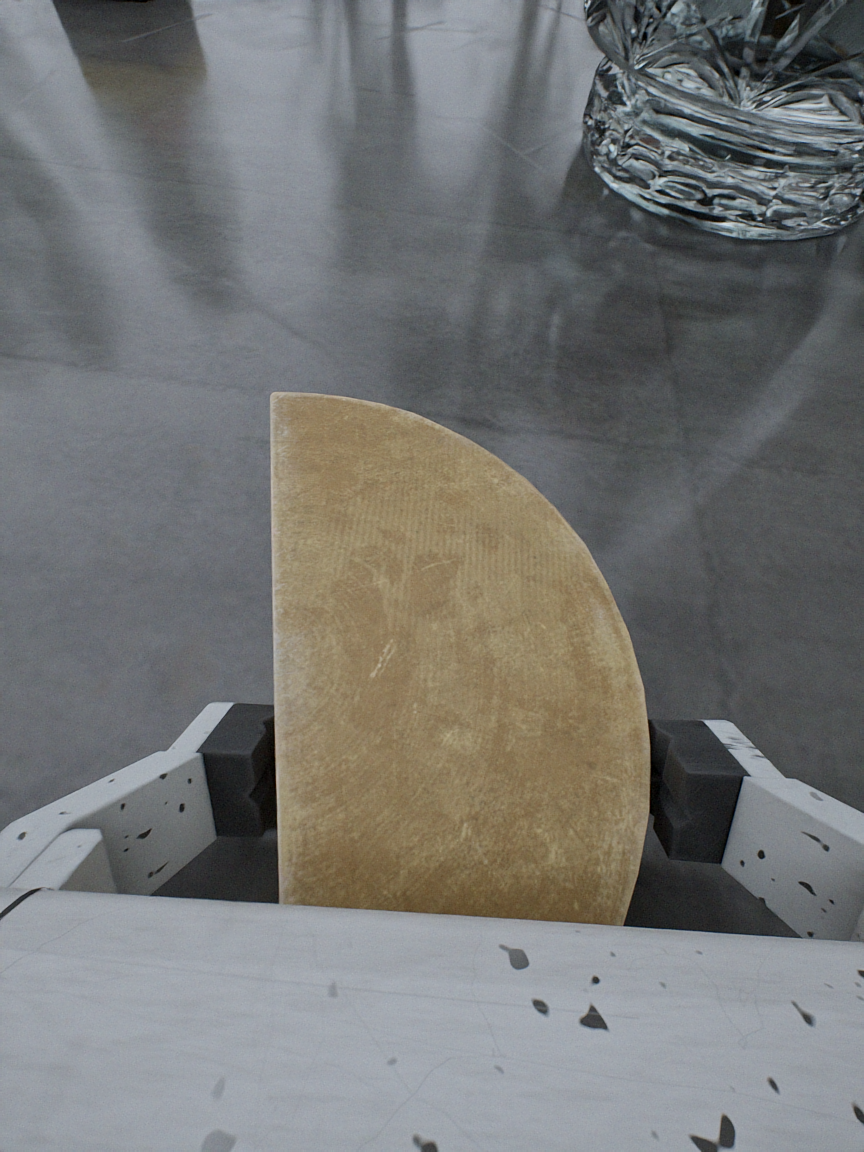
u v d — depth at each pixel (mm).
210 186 208
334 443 105
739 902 94
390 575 91
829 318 185
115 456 138
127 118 233
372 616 87
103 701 106
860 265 204
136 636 113
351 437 107
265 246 189
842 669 118
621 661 88
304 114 245
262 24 299
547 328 174
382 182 217
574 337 173
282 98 252
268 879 92
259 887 92
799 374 169
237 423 146
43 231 187
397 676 82
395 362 162
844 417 160
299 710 78
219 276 179
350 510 97
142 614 116
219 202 203
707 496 142
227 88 254
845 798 104
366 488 100
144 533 126
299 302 174
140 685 108
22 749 101
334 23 306
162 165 214
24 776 99
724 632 121
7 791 97
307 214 202
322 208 204
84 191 201
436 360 163
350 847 71
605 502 139
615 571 128
